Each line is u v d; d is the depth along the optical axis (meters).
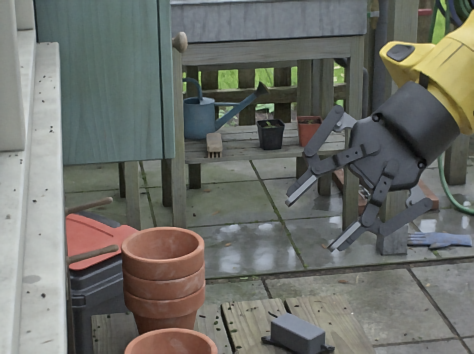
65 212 1.806
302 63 3.954
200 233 3.669
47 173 0.921
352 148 0.996
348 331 1.457
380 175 0.999
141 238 1.396
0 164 0.857
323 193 3.986
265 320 1.489
